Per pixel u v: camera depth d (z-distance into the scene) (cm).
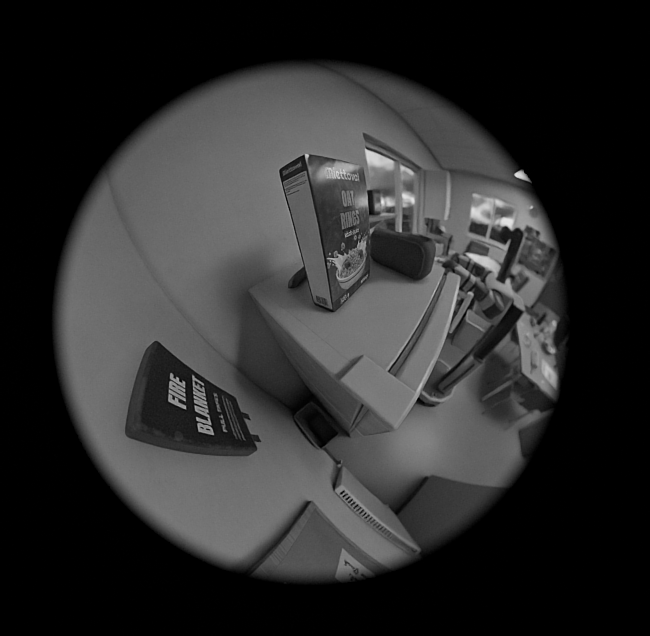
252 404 53.8
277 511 14.0
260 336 69.7
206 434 15.6
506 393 66.2
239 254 46.1
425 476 61.1
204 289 43.3
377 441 101.7
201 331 48.6
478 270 52.7
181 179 20.6
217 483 11.7
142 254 23.6
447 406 98.6
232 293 51.3
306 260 25.9
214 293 46.5
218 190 30.0
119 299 12.7
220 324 53.2
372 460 90.0
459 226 199.8
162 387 13.3
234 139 21.5
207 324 49.3
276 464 30.8
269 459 30.5
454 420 85.3
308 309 33.8
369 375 18.2
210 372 38.8
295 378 108.8
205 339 50.9
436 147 68.6
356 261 29.8
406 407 13.7
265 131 24.2
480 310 46.0
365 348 22.8
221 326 53.9
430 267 28.4
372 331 25.0
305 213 18.5
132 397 8.4
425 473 63.4
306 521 13.7
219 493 10.2
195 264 37.5
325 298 29.6
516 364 75.5
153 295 25.9
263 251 51.4
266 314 43.5
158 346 17.0
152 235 23.5
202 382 25.2
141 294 20.5
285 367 94.1
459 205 168.8
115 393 6.6
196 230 32.5
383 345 22.3
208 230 35.1
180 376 19.1
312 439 84.8
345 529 16.5
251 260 50.2
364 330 25.6
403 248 29.9
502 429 46.0
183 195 24.0
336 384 21.4
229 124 16.7
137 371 12.3
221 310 51.1
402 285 32.9
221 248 40.9
